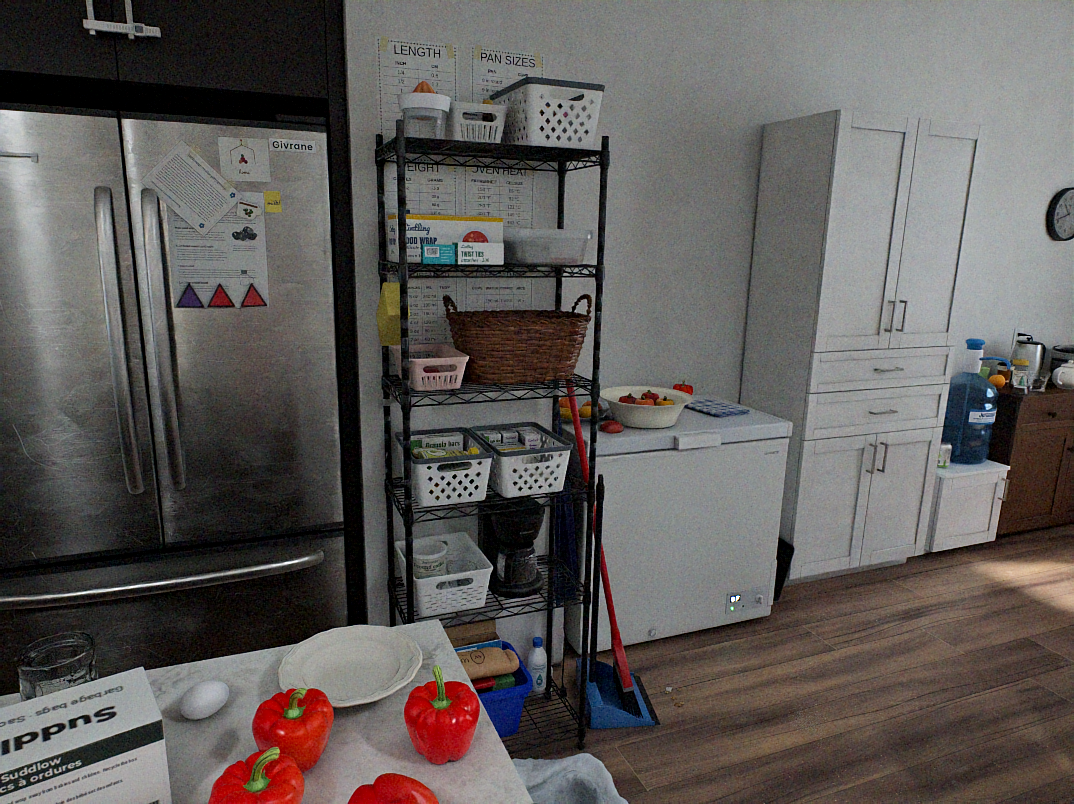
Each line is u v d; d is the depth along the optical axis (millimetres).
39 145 1575
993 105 3551
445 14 1854
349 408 2028
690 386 3043
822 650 2740
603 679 2525
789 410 3053
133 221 1675
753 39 2989
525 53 1949
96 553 1800
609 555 2578
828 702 2429
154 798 719
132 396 1754
